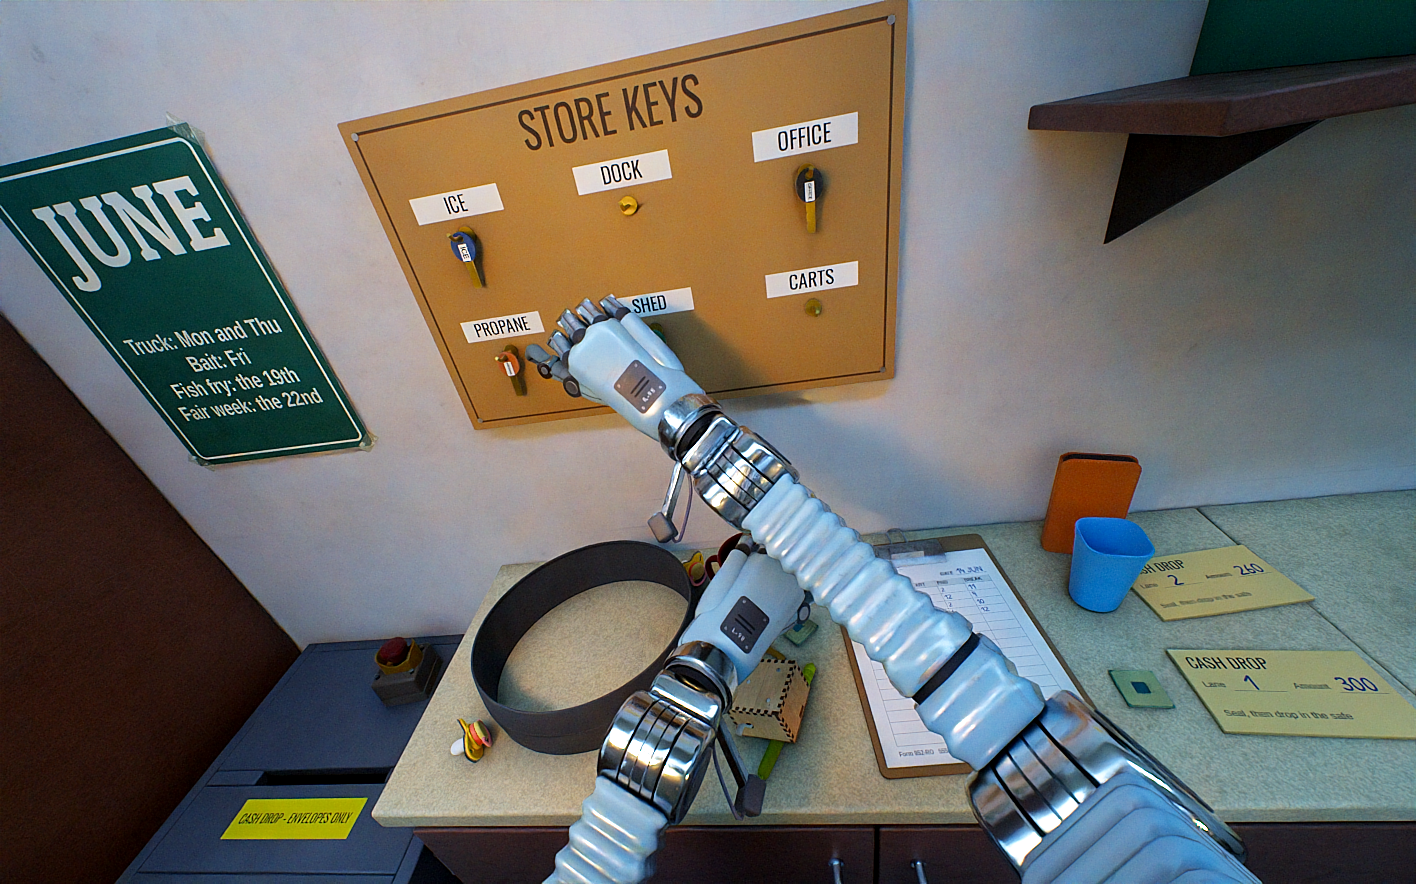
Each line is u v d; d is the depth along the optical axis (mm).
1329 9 354
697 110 498
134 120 551
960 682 313
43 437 705
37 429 700
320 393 711
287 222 598
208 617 882
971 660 315
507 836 562
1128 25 461
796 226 548
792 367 633
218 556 913
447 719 638
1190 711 506
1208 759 471
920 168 529
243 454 777
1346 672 507
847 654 620
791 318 601
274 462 790
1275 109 292
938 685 323
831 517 374
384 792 574
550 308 612
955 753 305
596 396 487
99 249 622
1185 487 713
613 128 510
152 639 801
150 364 703
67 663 705
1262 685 510
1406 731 459
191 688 846
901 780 498
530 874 617
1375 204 521
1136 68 476
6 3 503
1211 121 305
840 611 356
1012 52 476
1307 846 466
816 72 476
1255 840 466
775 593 479
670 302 600
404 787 575
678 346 628
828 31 460
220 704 886
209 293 643
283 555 901
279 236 607
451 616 961
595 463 754
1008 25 466
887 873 552
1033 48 473
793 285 581
